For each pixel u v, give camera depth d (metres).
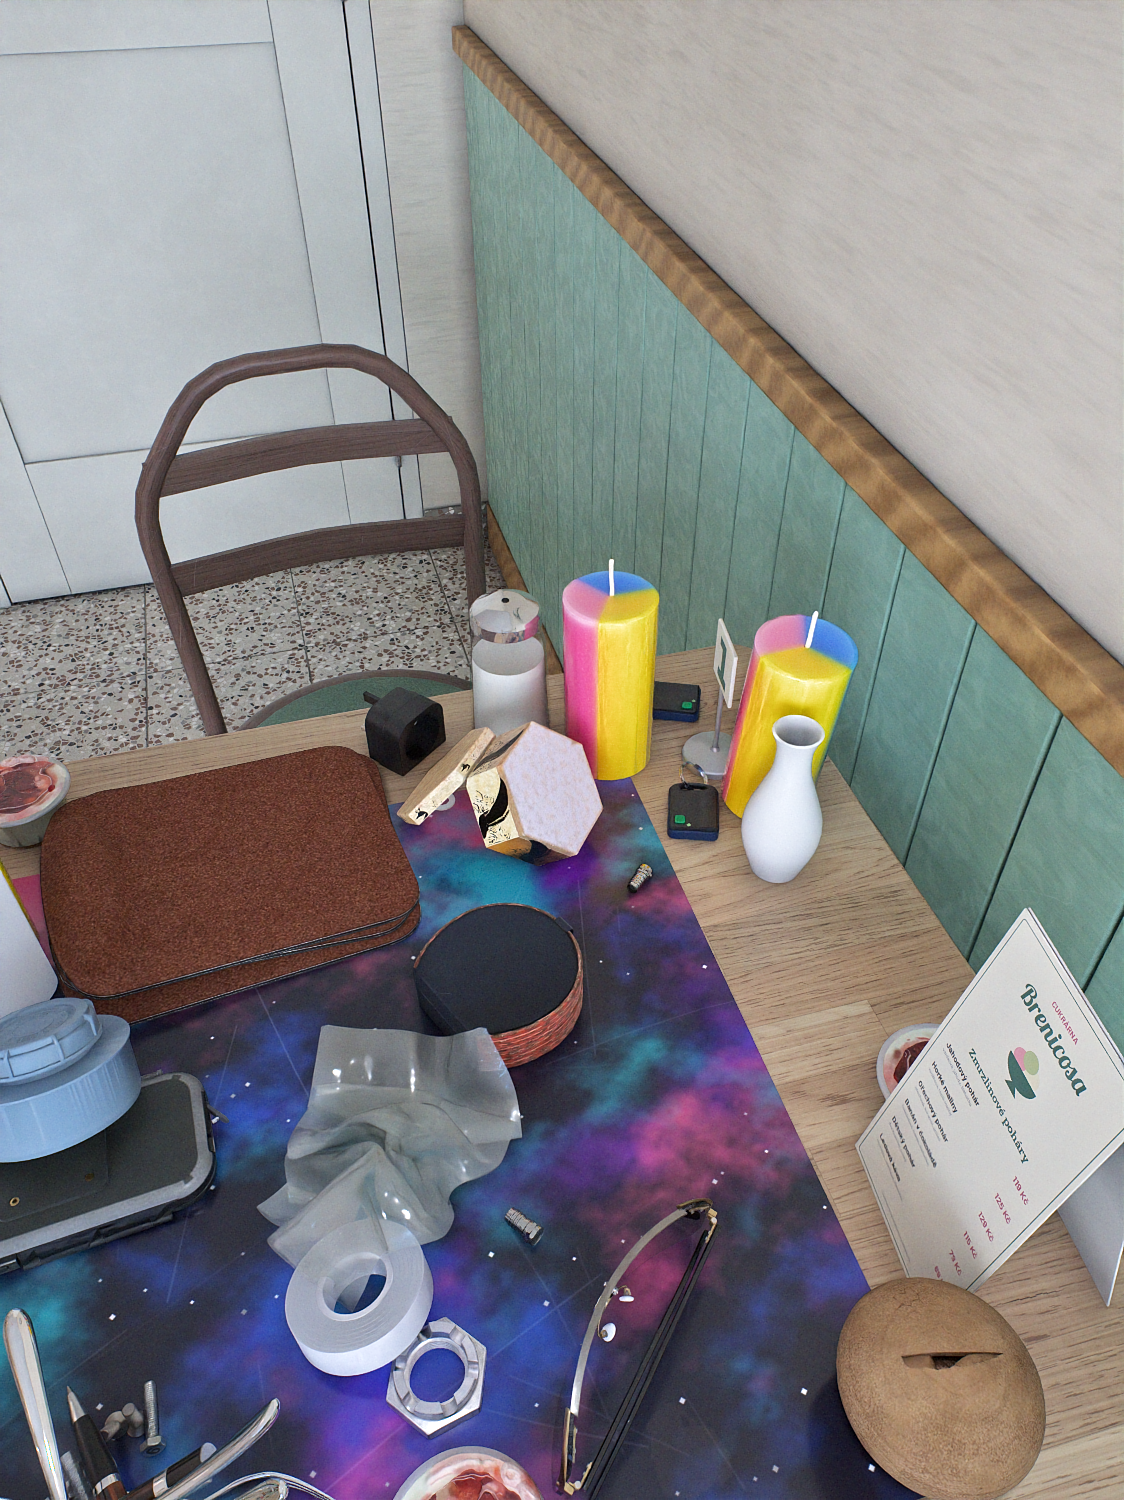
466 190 2.055
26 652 2.231
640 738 0.872
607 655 0.809
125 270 2.001
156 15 1.779
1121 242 0.583
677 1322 0.565
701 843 0.841
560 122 1.446
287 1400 0.568
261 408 2.222
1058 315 0.636
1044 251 0.638
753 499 1.057
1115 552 0.626
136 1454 0.553
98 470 2.209
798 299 0.927
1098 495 0.631
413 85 1.927
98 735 2.050
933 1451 0.489
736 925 0.784
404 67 1.907
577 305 1.503
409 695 0.896
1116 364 0.601
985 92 0.663
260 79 1.873
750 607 1.113
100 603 2.352
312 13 1.828
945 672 0.791
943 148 0.710
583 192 1.338
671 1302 0.567
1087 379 0.623
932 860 0.858
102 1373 0.579
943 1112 0.584
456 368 2.264
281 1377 0.576
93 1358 0.584
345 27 1.873
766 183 0.946
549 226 1.564
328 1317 0.568
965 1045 0.569
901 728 0.866
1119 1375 0.576
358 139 1.959
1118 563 0.625
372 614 2.319
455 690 1.404
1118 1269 0.614
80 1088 0.621
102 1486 0.517
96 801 0.838
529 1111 0.681
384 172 2.002
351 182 1.998
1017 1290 0.605
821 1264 0.614
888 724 0.884
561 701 0.962
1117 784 0.640
